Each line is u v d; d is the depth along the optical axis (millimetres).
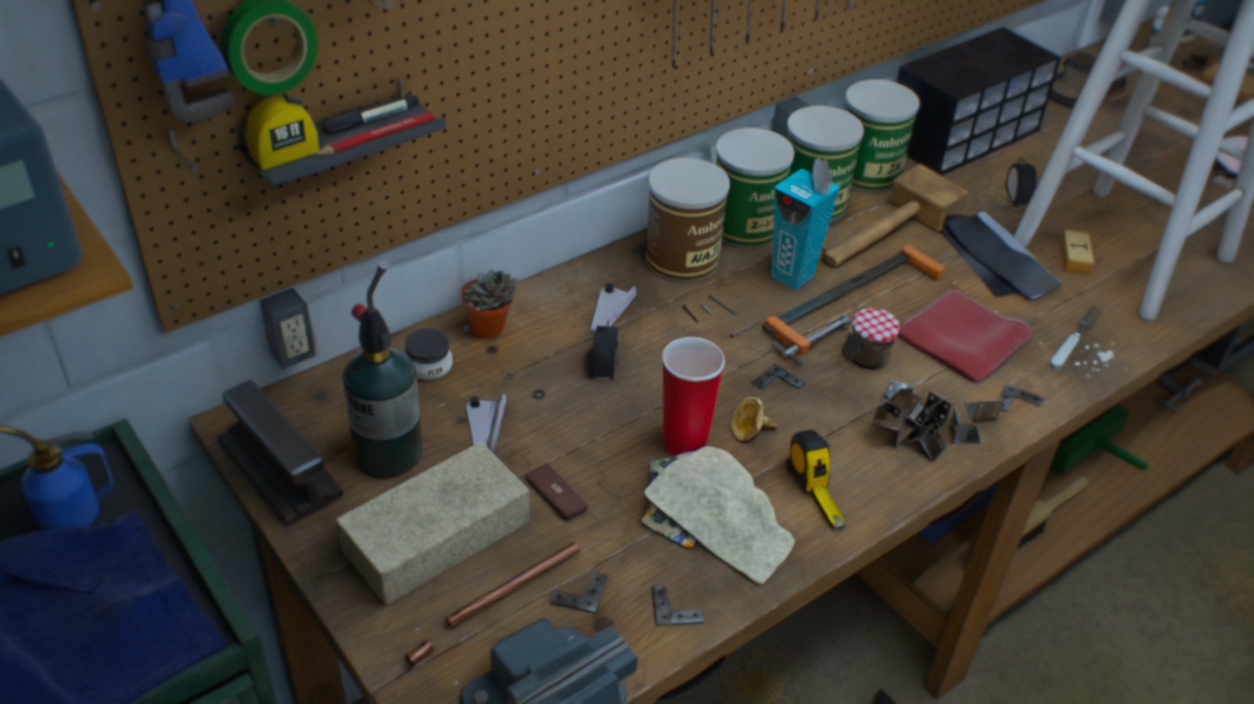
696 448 1751
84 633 1436
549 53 1796
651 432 1800
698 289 2057
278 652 2230
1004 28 2440
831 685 2546
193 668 1412
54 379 1618
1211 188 2346
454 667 1490
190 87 1481
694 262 2035
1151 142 2462
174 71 1391
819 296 2031
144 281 1618
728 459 1715
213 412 1793
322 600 1555
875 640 2634
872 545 1661
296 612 2108
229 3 1451
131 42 1405
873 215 2233
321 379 1854
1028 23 2582
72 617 1455
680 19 1920
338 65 1590
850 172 2161
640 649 1520
